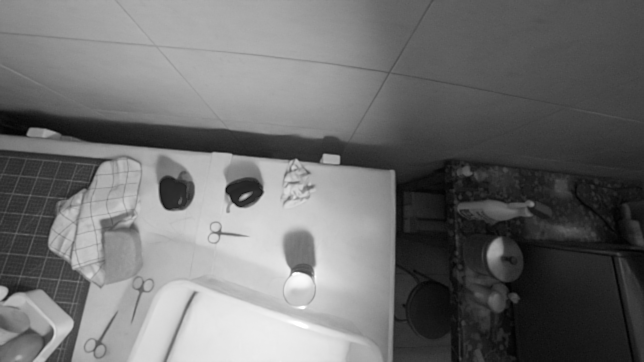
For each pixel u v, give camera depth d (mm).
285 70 363
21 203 430
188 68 367
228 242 467
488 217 609
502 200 749
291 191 482
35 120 668
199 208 477
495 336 621
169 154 497
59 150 469
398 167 975
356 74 360
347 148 765
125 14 258
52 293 399
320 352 392
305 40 293
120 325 403
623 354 393
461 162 766
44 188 443
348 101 451
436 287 928
